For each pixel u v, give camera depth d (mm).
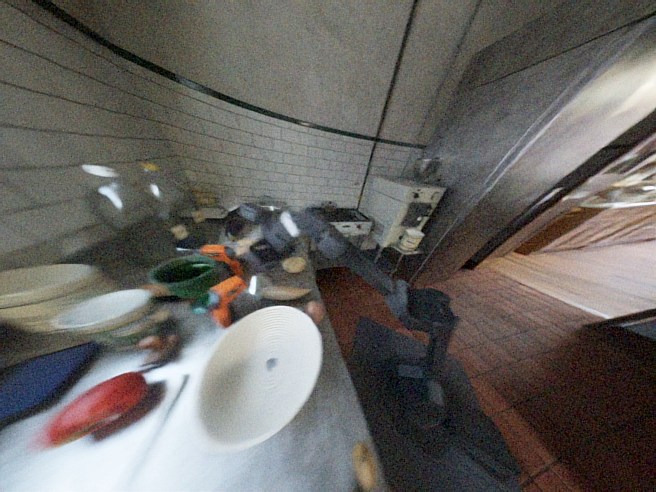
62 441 288
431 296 314
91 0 894
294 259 690
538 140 1132
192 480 285
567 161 1358
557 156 1287
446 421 470
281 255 328
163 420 326
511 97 1212
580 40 1055
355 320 1535
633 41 964
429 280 2055
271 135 1235
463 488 425
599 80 1021
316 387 375
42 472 301
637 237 4137
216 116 1109
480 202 1347
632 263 3454
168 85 1014
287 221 278
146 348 361
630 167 1960
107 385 312
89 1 895
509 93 1221
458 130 1447
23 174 524
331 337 473
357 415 350
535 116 1129
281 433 319
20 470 304
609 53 995
